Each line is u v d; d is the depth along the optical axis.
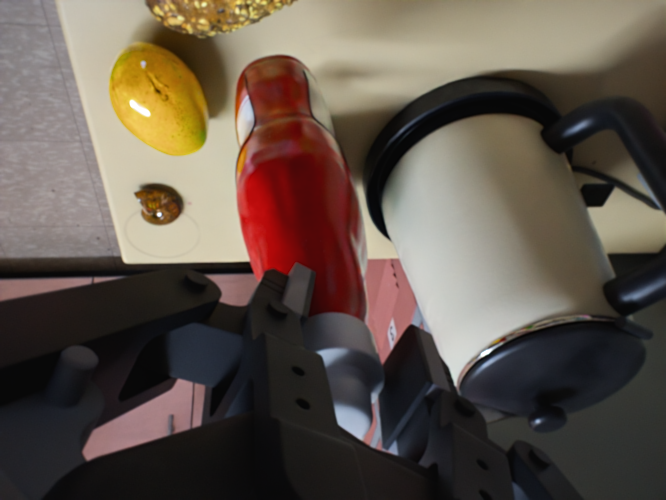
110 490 0.065
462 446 0.104
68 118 1.440
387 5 0.395
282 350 0.100
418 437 0.132
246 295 1.738
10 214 1.642
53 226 1.694
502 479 0.100
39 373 0.078
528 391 0.361
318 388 0.095
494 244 0.367
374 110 0.456
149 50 0.366
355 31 0.406
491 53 0.432
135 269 1.870
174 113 0.375
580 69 0.453
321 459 0.074
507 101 0.449
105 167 0.466
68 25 0.380
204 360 0.119
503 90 0.433
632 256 0.686
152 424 1.433
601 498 0.481
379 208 0.514
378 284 0.803
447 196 0.404
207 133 0.411
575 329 0.325
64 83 1.371
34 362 0.076
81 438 0.081
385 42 0.415
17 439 0.072
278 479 0.069
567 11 0.416
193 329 0.115
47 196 1.610
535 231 0.366
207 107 0.404
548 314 0.333
